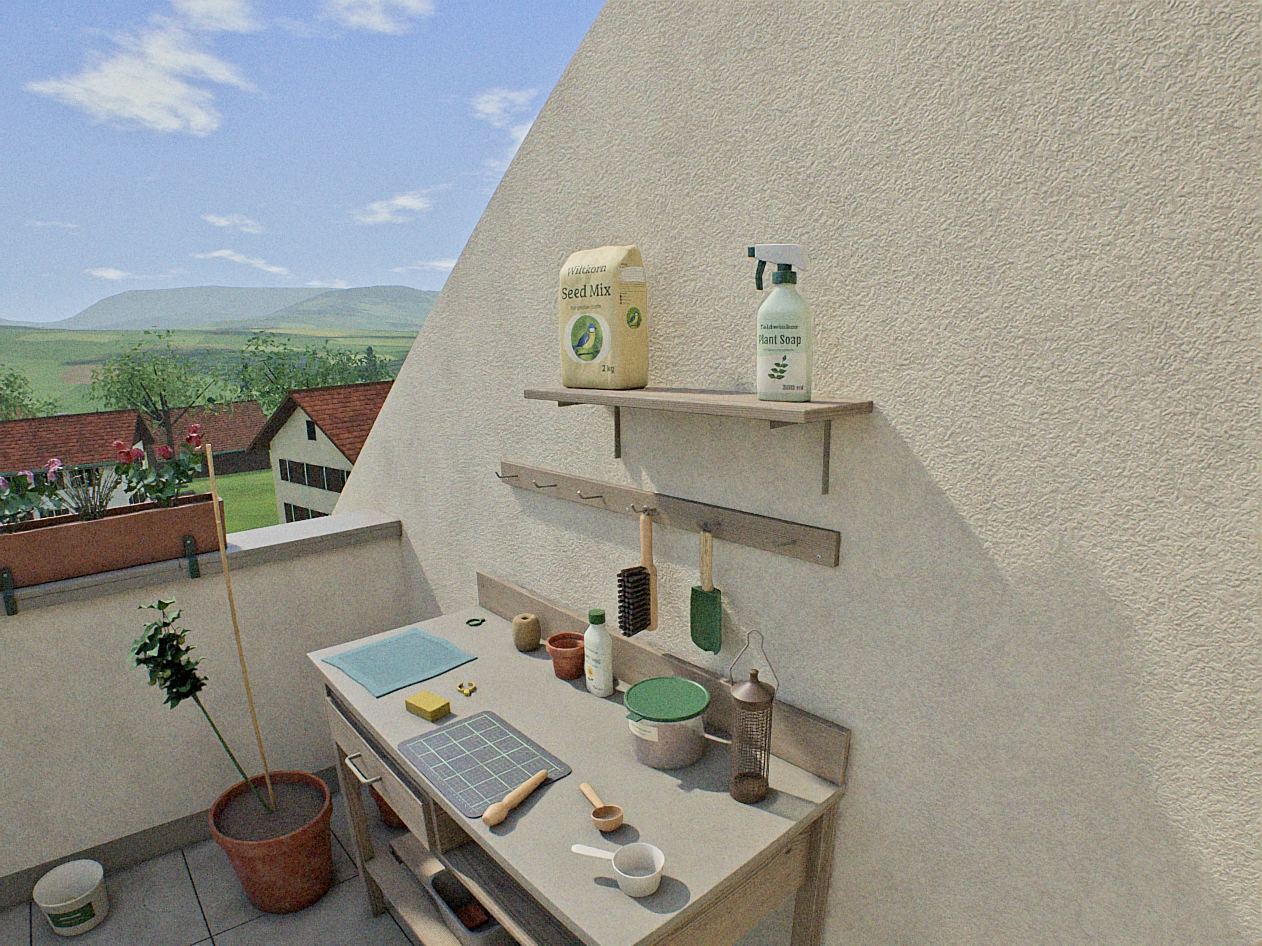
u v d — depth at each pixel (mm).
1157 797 789
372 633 2490
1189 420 726
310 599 2316
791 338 1012
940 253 935
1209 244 680
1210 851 740
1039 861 922
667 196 1306
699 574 1392
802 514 1185
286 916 1819
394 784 1381
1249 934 704
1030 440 880
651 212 1344
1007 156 838
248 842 1714
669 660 1436
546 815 1099
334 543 2325
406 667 1631
